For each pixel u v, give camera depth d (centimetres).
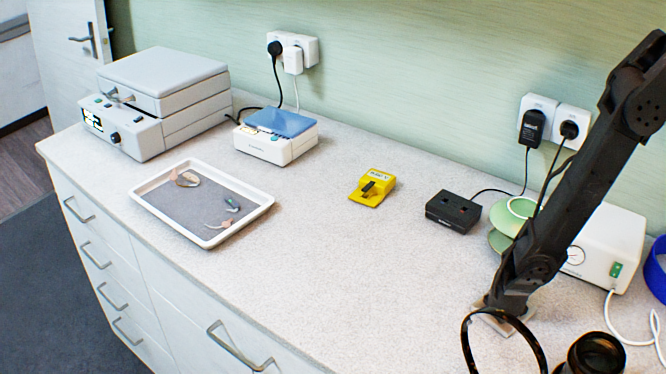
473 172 102.5
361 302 71.8
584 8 73.5
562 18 77.2
